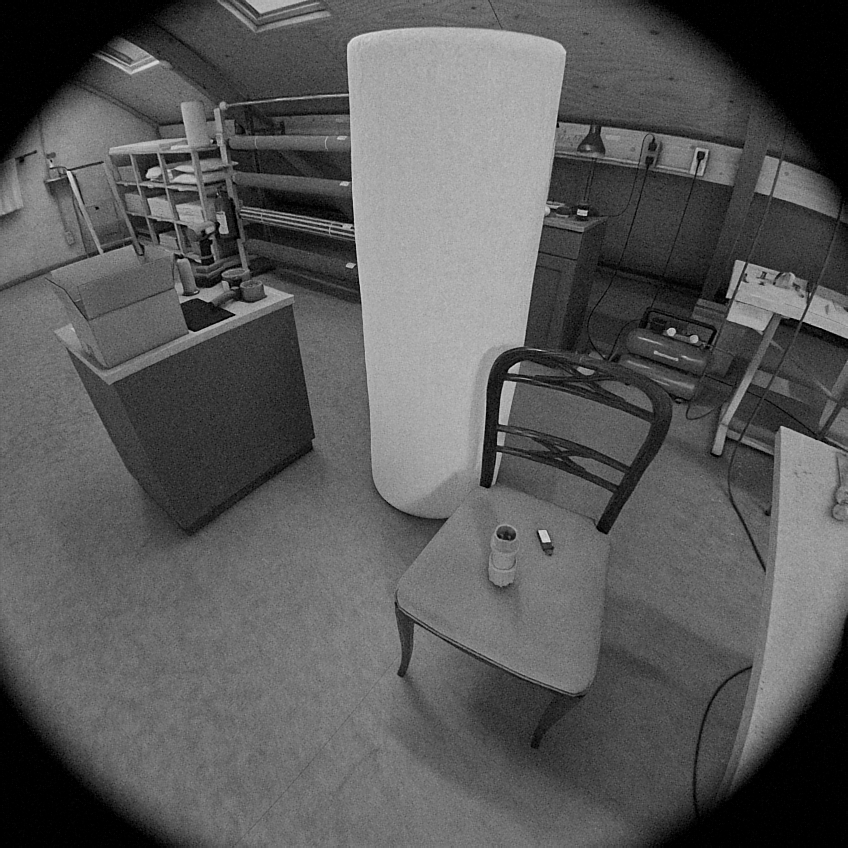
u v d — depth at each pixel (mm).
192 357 1322
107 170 4179
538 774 1011
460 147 894
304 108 3266
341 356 2712
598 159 2259
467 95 830
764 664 472
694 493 1793
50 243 4226
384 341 1272
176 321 1262
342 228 2876
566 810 939
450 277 1075
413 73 820
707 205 2469
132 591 1408
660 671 1210
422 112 862
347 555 1553
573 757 1039
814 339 3096
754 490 1799
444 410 1340
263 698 1160
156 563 1503
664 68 1610
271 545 1583
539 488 1822
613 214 3125
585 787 979
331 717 1127
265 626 1334
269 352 1567
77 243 4467
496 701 1164
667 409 871
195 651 1257
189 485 1497
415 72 818
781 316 1543
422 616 914
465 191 952
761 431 2138
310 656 1263
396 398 1370
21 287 3988
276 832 897
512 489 1161
